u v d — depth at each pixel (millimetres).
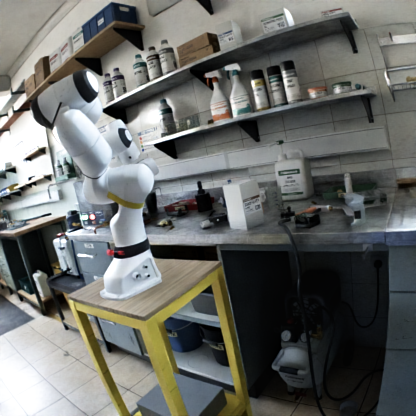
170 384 845
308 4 1237
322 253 1555
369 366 1354
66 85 769
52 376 1763
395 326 823
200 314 1414
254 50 1368
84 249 1784
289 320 1258
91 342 1059
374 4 1051
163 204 1942
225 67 1454
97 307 924
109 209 1603
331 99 1144
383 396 887
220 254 1190
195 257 1845
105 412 1403
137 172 936
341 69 1254
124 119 2135
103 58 2153
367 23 1110
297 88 1283
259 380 1387
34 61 2842
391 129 1199
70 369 1844
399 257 779
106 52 2096
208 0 1525
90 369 1832
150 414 1113
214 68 1584
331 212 1078
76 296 1015
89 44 1850
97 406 1456
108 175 963
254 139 1569
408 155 1182
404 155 1193
